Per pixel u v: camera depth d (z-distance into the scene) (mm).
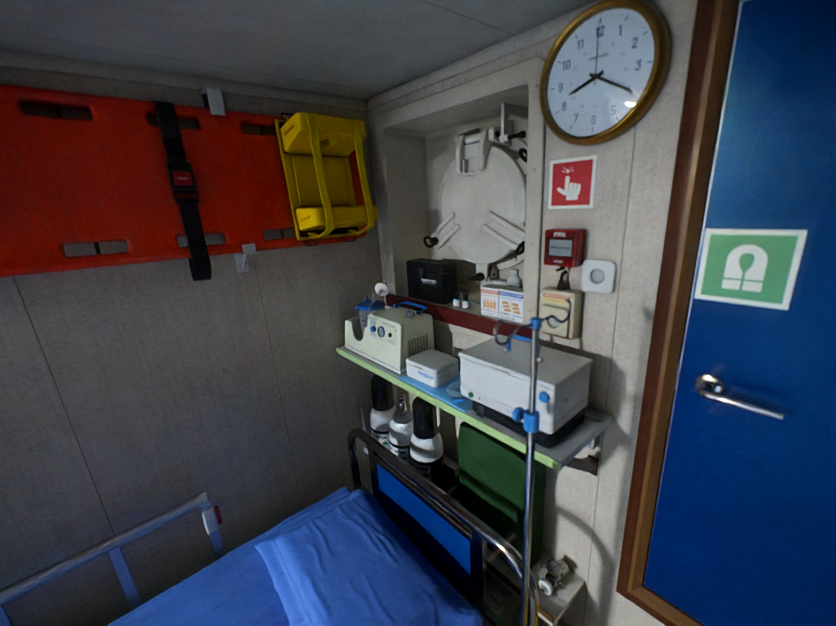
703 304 816
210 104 1107
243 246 1197
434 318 1463
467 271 1609
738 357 791
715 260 780
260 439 1486
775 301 725
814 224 662
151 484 1262
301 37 912
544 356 985
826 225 652
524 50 971
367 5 783
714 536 912
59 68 941
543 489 1227
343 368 1680
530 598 965
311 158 1311
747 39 671
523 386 901
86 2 711
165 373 1227
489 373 975
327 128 1186
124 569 1167
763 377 767
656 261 856
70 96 931
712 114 721
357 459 1680
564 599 1186
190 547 1388
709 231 776
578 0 815
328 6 777
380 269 1709
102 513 1187
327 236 1373
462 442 1342
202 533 1407
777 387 754
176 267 1190
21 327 989
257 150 1218
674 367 883
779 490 792
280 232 1293
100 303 1085
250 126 1251
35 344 1012
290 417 1554
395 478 1398
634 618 1130
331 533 1260
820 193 648
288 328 1474
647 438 955
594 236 949
